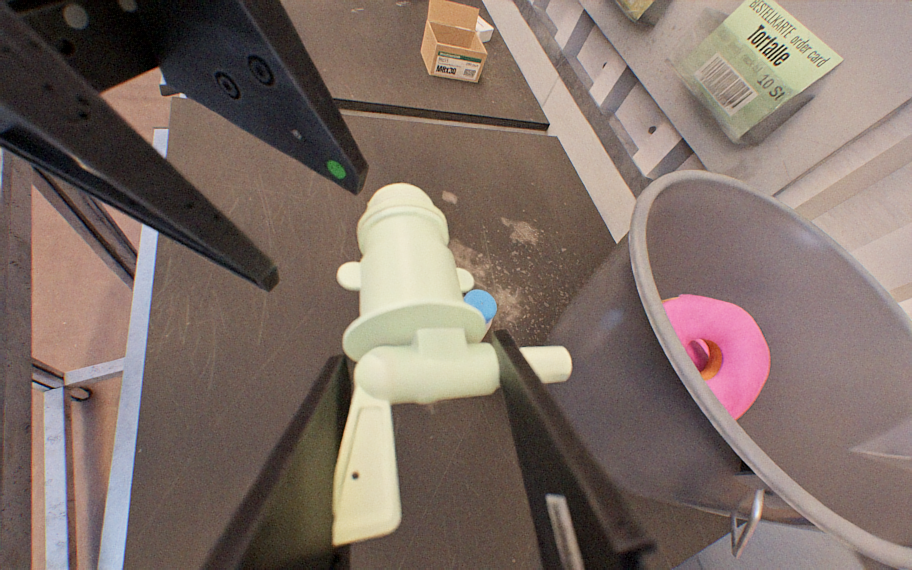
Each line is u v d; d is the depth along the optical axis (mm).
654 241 401
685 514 455
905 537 219
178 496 310
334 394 89
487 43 925
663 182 301
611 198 700
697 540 443
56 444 861
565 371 118
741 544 224
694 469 243
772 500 196
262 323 403
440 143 663
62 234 1217
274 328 405
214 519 310
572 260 621
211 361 369
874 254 409
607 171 703
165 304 381
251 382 371
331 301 443
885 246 401
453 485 385
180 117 505
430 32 736
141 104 1574
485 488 393
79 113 66
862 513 261
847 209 426
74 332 1093
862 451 312
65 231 1224
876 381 329
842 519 186
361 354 110
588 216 699
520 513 392
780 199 458
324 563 68
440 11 746
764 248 385
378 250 111
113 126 69
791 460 348
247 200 474
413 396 97
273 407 366
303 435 67
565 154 783
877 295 337
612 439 301
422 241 112
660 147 601
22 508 286
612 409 286
